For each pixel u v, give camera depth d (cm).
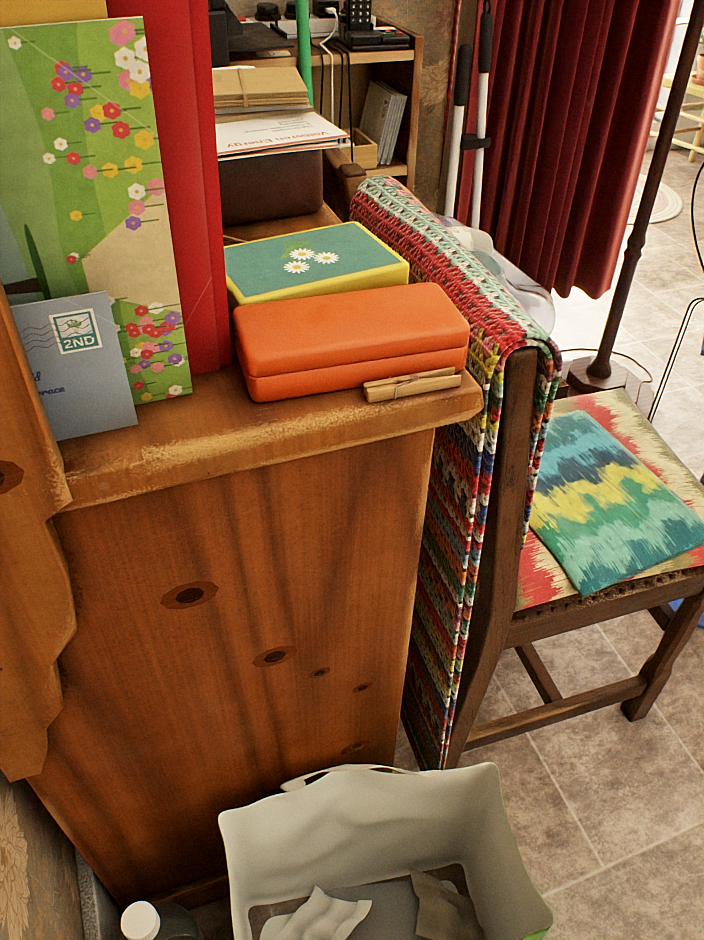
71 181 36.1
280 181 70.7
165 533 52.8
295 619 65.8
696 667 136.2
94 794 73.6
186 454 46.4
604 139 178.9
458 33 155.3
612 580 90.3
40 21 30.2
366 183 84.1
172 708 68.1
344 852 103.1
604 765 121.4
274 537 57.4
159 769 74.8
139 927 73.6
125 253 40.4
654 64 166.7
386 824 98.4
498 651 93.1
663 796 117.3
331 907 100.6
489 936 99.7
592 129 180.7
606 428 113.2
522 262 195.4
